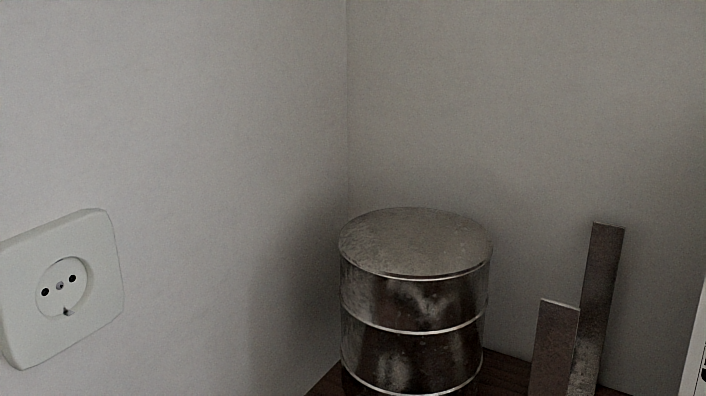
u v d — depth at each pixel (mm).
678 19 465
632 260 546
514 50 537
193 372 517
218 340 537
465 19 550
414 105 605
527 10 520
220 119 484
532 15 519
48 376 394
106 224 396
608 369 593
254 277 565
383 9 588
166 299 472
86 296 397
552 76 528
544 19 515
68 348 403
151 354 470
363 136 649
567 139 539
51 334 376
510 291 620
